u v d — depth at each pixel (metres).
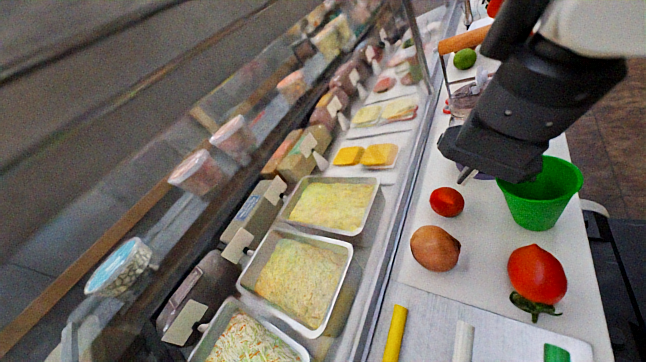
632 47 0.143
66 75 0.120
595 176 1.007
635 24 0.137
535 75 0.193
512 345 0.273
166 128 0.157
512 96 0.214
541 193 0.343
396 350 0.312
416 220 0.456
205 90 0.177
